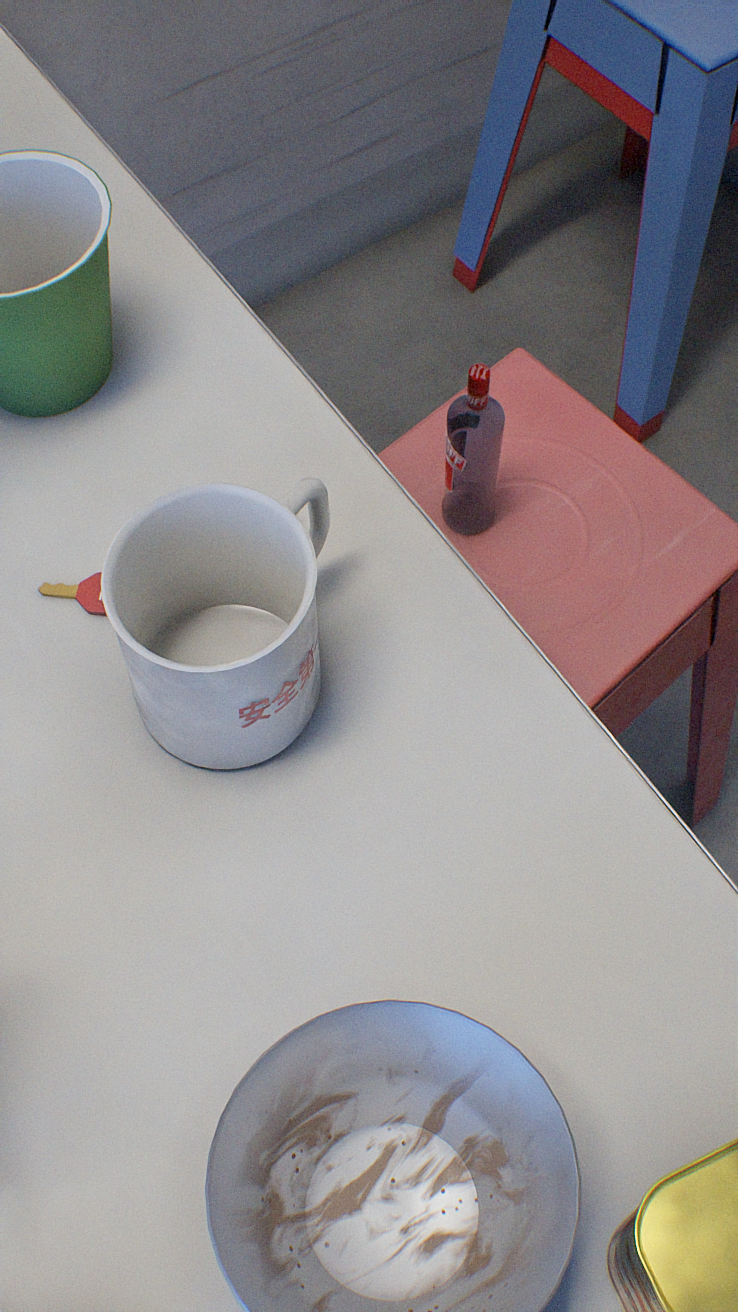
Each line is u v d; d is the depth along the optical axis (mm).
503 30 1649
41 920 603
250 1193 516
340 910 605
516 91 1498
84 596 678
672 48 1286
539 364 1127
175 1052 576
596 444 1087
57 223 718
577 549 1041
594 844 618
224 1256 483
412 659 663
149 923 603
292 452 722
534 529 1049
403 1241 534
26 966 593
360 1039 535
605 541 1044
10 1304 526
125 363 752
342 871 613
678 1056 572
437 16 1567
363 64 1557
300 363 1716
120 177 824
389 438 1659
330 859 616
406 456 1083
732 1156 474
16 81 872
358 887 610
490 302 1762
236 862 616
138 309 771
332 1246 534
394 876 612
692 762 1408
